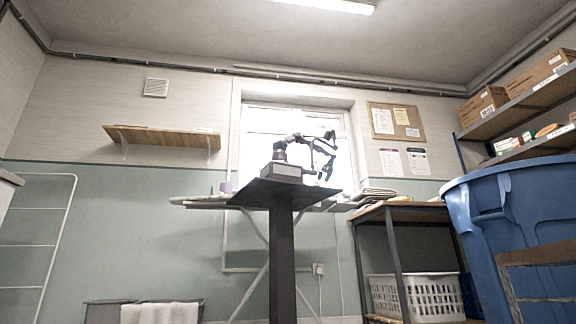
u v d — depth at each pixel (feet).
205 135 7.076
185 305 4.424
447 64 9.616
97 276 6.108
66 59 8.142
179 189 7.189
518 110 7.920
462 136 9.341
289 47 8.798
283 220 4.729
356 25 8.071
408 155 8.892
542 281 3.538
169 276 6.351
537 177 3.849
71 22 7.828
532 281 3.641
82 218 6.520
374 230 7.670
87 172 6.959
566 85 6.906
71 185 6.771
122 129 6.732
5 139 6.791
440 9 7.631
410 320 5.221
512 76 8.901
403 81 10.021
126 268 6.266
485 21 8.014
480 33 8.408
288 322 4.133
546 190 3.761
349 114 9.819
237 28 8.103
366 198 6.938
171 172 7.332
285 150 5.388
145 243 6.540
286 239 4.622
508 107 7.592
